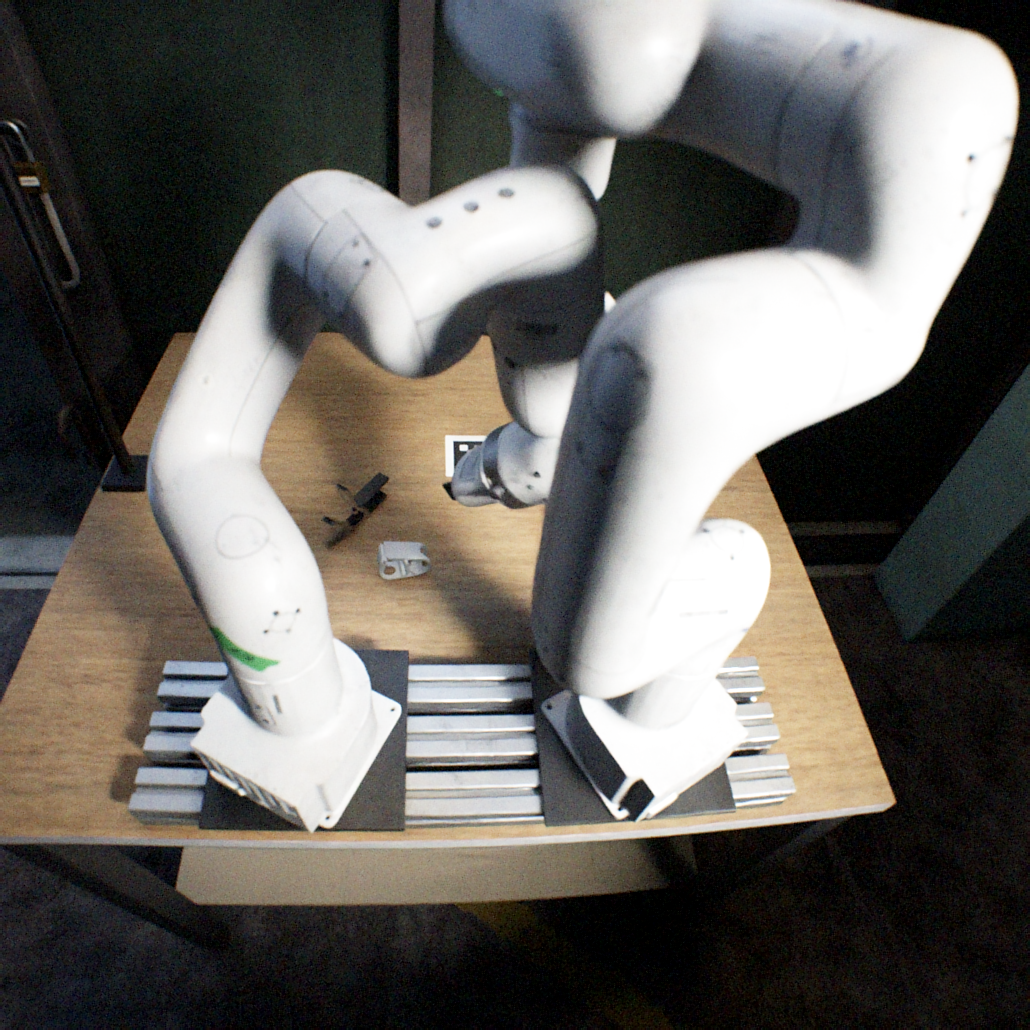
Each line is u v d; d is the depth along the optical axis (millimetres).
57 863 638
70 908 1148
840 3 235
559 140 389
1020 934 1278
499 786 580
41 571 1647
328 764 498
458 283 320
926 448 1667
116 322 1137
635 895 1286
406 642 716
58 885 1171
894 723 1605
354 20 866
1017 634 1836
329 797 510
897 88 207
